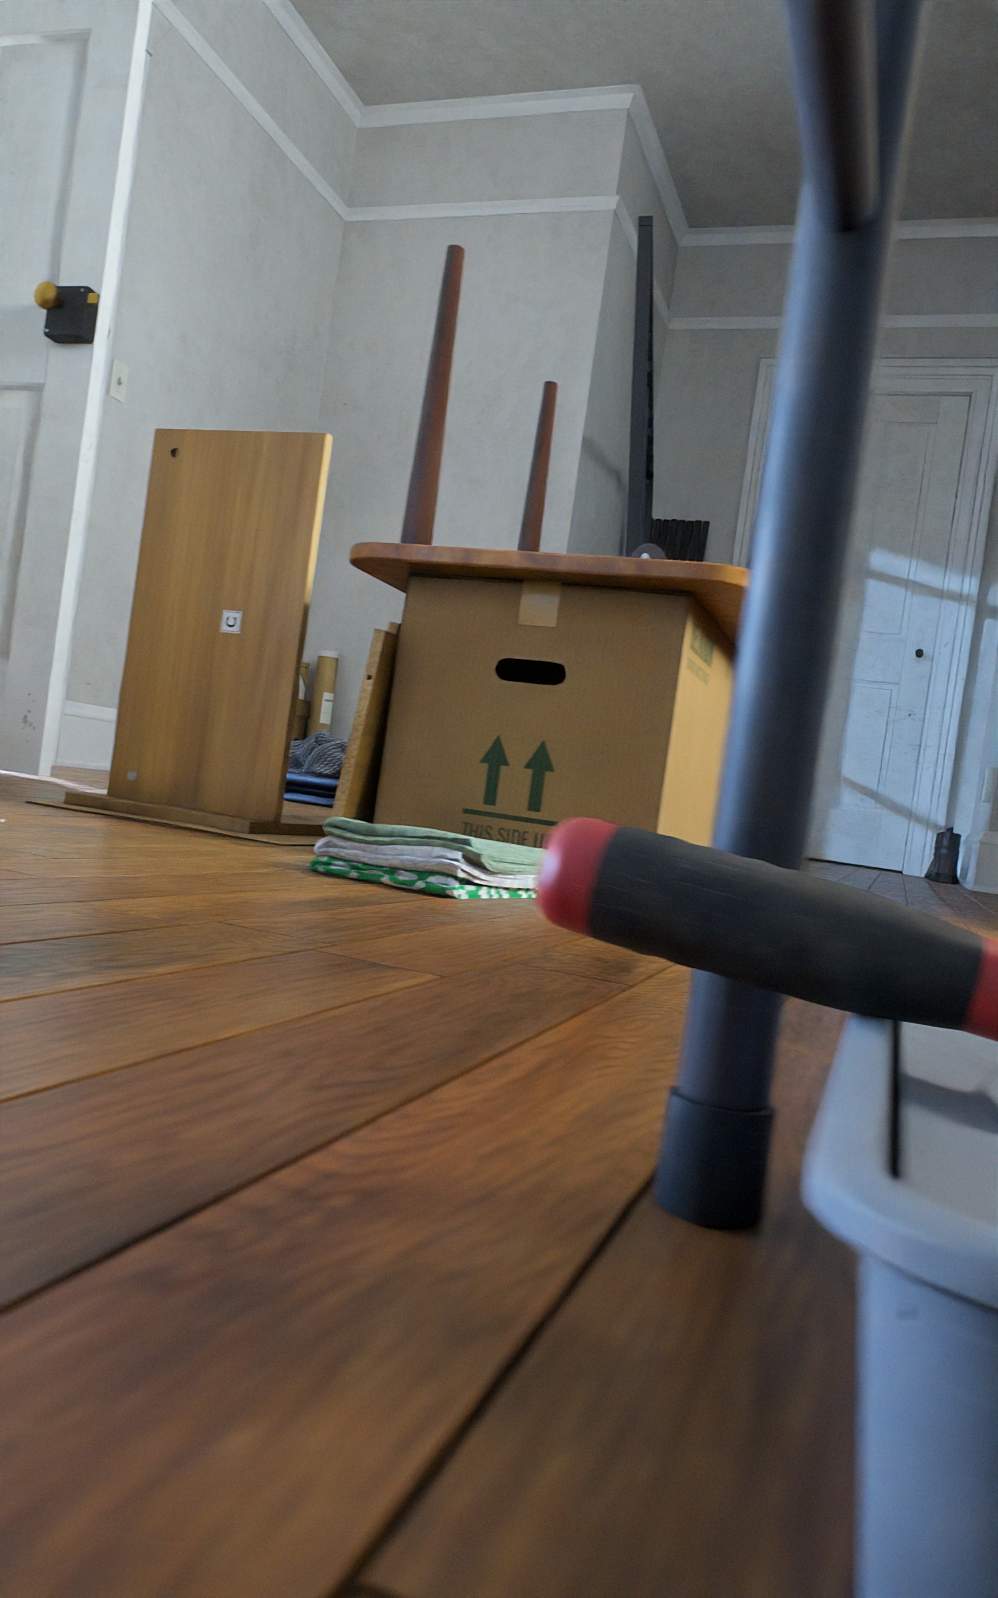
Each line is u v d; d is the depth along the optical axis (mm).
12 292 2306
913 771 4708
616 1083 416
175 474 1572
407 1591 140
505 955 707
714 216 4919
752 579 289
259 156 3956
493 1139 327
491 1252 247
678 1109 287
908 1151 175
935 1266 107
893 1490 121
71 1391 172
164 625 1570
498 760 1334
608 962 741
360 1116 332
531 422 4242
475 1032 470
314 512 1497
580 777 1300
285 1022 443
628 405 4696
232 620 1533
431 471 1391
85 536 3338
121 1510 147
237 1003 462
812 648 281
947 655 4657
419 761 1369
